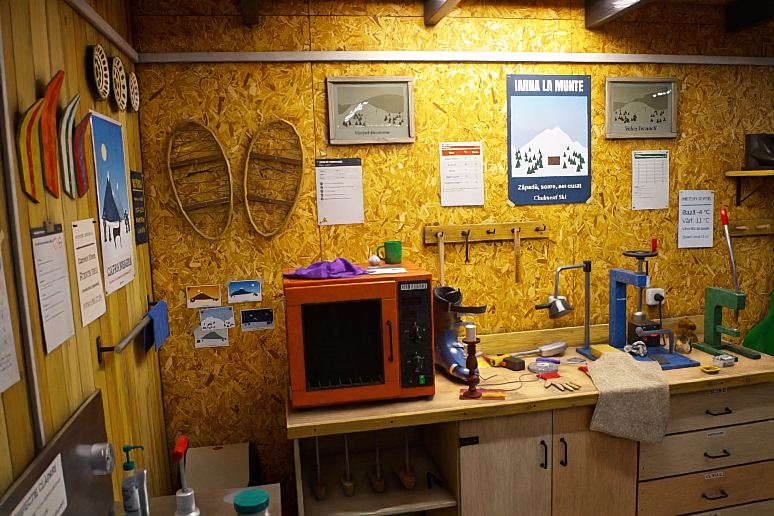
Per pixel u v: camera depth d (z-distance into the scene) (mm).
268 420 2854
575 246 3048
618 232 3085
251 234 2743
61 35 1653
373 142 2777
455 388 2522
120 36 2248
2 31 1274
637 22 2977
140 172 2581
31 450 1305
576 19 2916
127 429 2110
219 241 2720
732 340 3291
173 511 1711
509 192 2946
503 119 2903
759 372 2541
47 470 1296
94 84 1904
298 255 2793
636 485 2564
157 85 2596
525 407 2344
